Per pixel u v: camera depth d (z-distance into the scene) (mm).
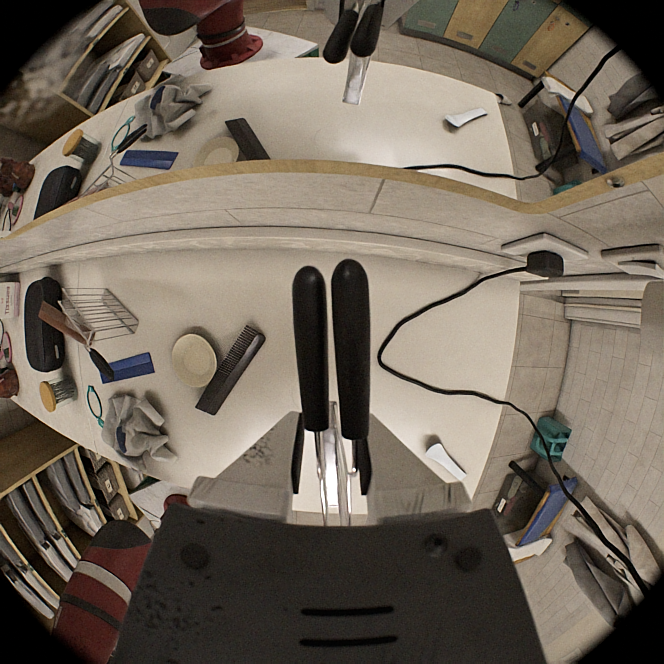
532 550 935
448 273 398
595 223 123
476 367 416
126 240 316
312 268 92
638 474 482
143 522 1379
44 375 434
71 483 679
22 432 570
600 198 90
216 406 421
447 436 432
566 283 317
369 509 71
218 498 61
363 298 82
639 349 658
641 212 70
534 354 1270
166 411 432
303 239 319
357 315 82
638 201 64
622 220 95
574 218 134
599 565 425
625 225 98
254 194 208
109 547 223
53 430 726
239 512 58
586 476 866
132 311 410
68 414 445
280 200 224
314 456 438
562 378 1287
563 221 148
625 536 347
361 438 86
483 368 416
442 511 59
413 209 218
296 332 93
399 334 410
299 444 90
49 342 361
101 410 435
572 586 508
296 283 91
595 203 99
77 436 452
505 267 318
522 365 1278
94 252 334
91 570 153
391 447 88
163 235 316
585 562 511
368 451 88
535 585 805
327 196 210
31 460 470
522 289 498
